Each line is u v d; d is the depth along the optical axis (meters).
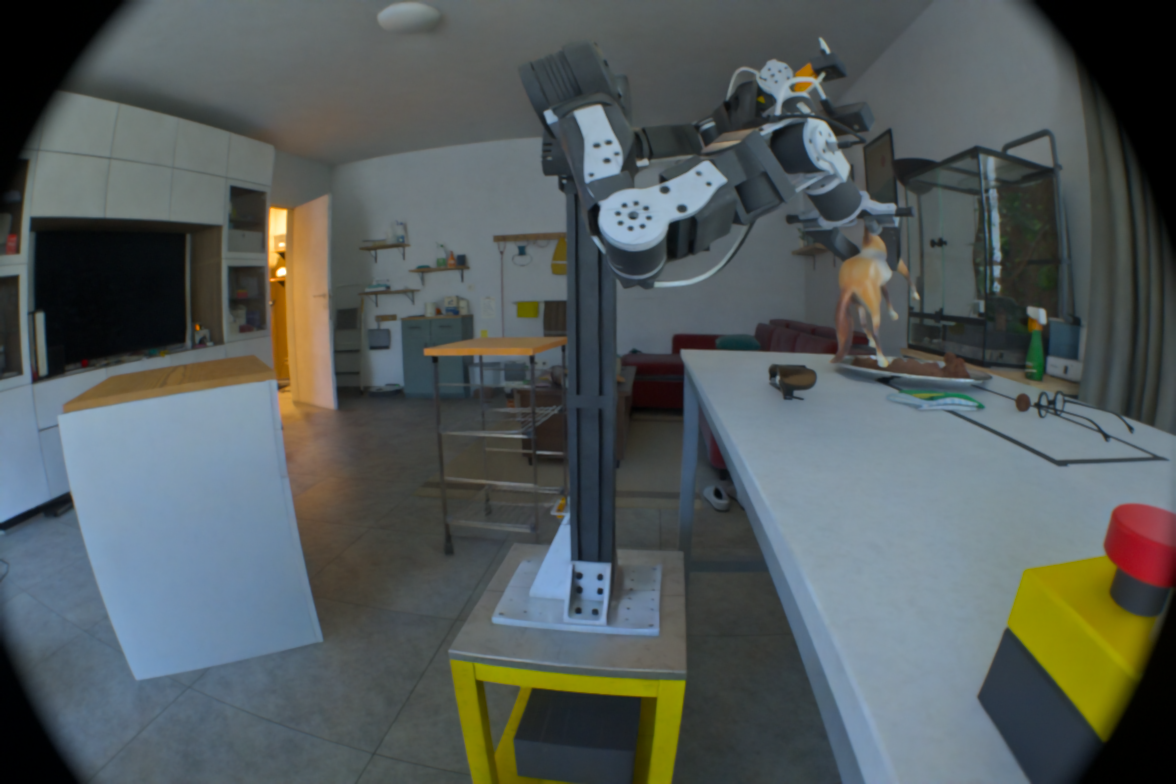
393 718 1.115
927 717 0.137
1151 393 0.695
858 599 0.221
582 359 0.734
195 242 3.368
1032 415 0.605
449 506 2.512
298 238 4.768
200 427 1.118
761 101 0.715
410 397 5.396
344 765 0.935
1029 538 0.251
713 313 5.141
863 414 0.618
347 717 1.094
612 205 0.458
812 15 2.171
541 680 0.680
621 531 2.238
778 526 0.312
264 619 1.275
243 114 3.204
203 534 1.149
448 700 1.202
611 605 0.796
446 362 5.217
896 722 0.139
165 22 1.579
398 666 1.323
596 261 0.703
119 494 0.989
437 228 5.305
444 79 3.311
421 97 3.621
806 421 0.583
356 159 5.164
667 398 4.373
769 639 1.430
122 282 2.610
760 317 5.085
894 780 0.115
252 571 1.244
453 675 0.699
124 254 2.585
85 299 2.295
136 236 2.668
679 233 0.477
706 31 2.581
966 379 0.773
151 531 1.053
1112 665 0.074
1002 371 1.271
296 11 1.963
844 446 0.478
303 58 2.550
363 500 2.559
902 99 2.339
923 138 2.207
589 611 0.770
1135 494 0.282
